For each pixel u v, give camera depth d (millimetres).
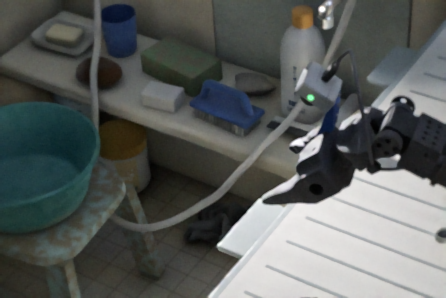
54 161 1914
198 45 2082
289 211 1320
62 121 1891
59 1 2227
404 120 939
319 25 1472
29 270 2063
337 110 991
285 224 1303
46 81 2043
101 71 1986
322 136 987
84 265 2066
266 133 1872
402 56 1573
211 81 1876
